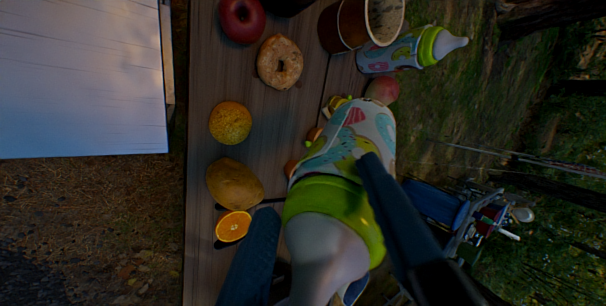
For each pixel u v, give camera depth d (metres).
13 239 0.745
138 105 0.284
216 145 0.328
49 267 0.826
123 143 0.288
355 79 0.466
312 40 0.371
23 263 0.779
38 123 0.237
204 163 0.326
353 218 0.085
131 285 1.033
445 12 1.939
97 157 0.809
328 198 0.089
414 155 2.513
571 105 6.704
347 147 0.117
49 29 0.221
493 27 2.712
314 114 0.427
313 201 0.091
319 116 0.437
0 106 0.218
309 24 0.358
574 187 4.437
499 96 3.920
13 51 0.212
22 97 0.225
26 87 0.224
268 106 0.361
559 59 5.937
